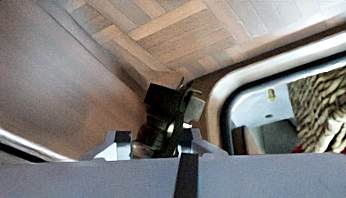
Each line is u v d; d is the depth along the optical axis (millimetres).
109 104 439
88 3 419
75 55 390
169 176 145
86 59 411
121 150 192
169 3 425
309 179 144
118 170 149
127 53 514
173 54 521
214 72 567
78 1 416
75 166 152
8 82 286
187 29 471
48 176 145
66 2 416
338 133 838
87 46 459
